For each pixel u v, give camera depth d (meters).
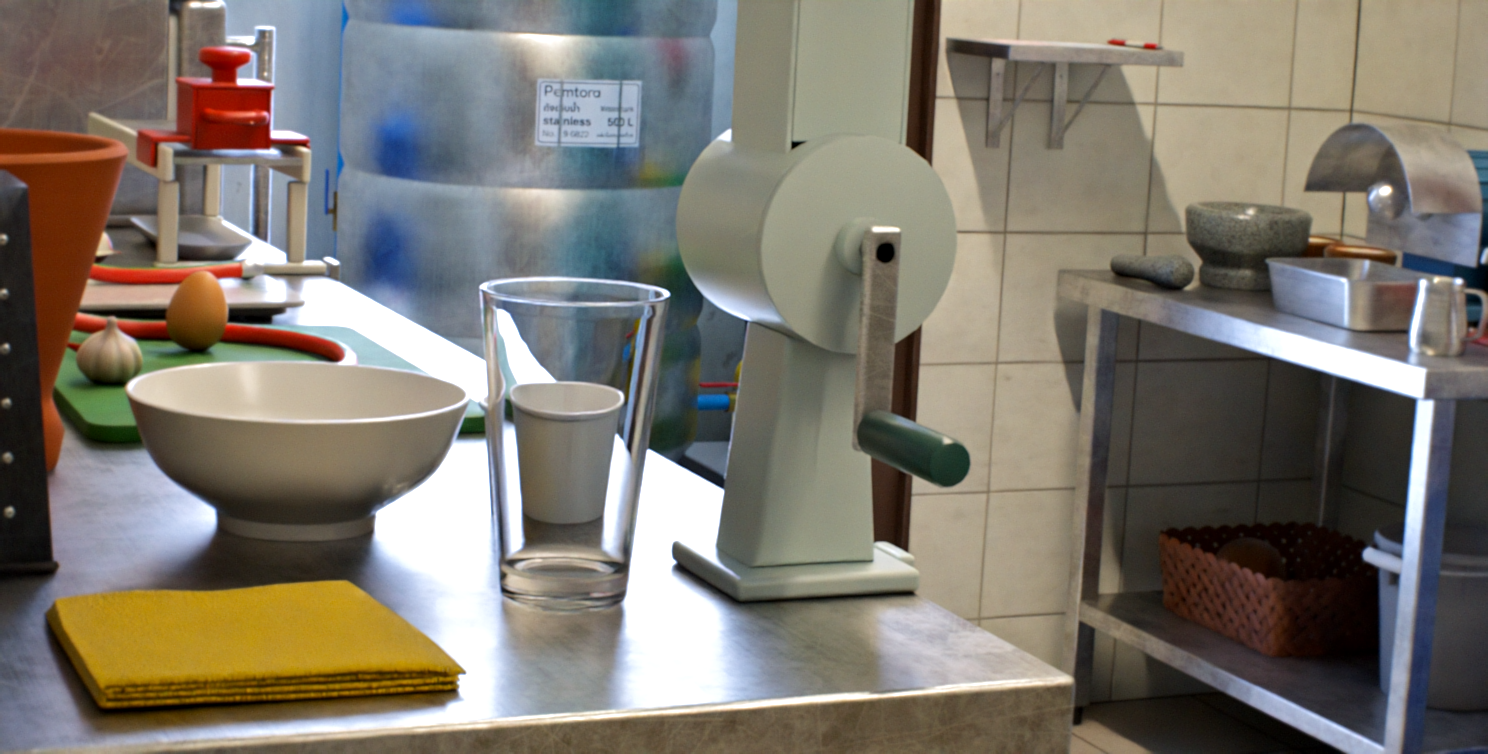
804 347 1.288
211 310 1.839
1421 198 3.449
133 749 1.009
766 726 1.117
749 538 1.304
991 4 3.913
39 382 1.253
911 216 1.265
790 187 1.238
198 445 1.311
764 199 1.243
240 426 1.297
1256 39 4.108
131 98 2.794
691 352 5.093
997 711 1.161
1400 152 3.468
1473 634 3.481
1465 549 3.649
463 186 4.809
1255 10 4.099
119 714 1.047
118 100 2.789
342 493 1.325
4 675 1.090
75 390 1.684
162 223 2.310
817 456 1.301
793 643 1.209
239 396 1.452
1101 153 4.031
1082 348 4.075
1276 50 4.127
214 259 2.418
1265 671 3.669
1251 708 4.204
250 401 1.455
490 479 1.436
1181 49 4.057
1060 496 4.104
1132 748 3.961
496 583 1.291
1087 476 3.994
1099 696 4.197
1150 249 4.094
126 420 1.594
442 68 4.778
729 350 5.823
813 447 1.299
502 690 1.110
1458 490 3.972
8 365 1.246
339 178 5.079
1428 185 3.458
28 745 1.001
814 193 1.243
